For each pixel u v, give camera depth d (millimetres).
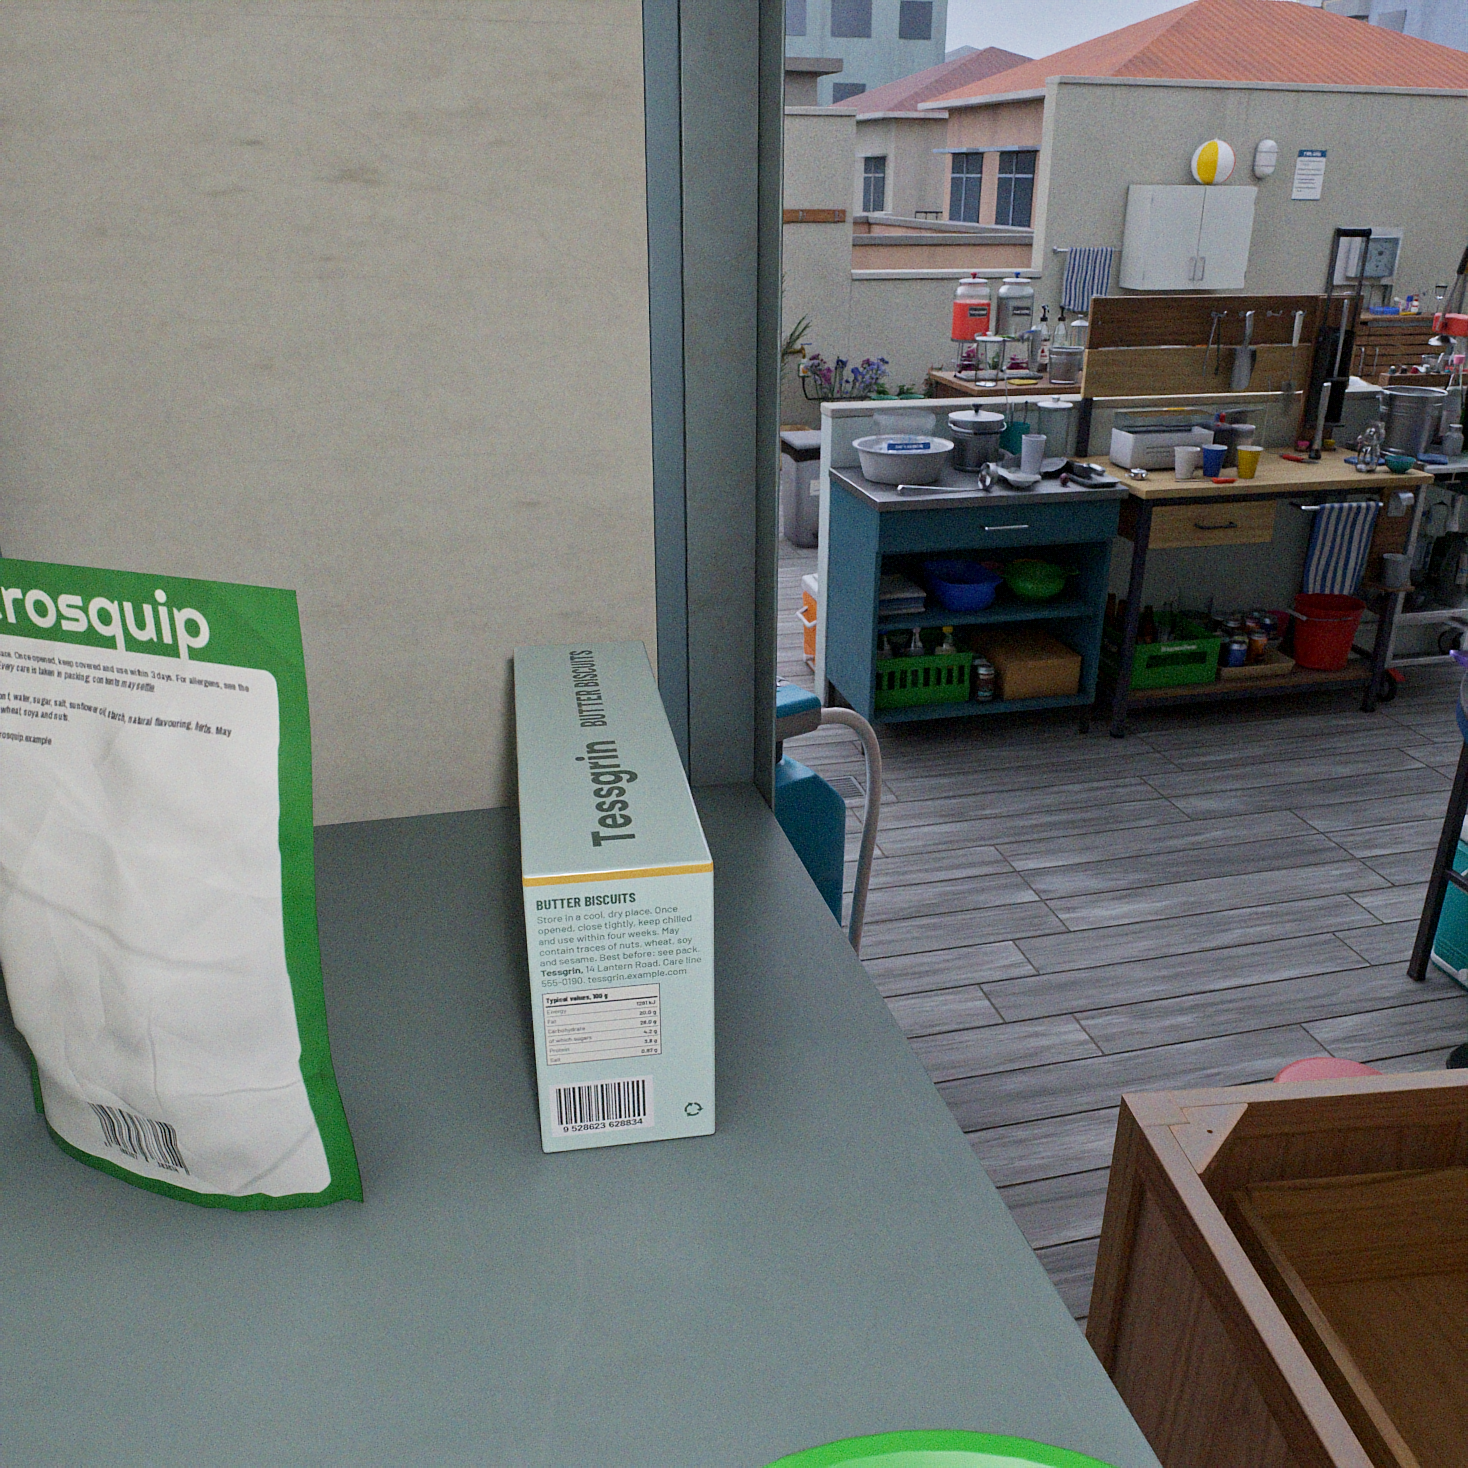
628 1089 406
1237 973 2924
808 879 572
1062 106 7809
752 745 658
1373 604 4422
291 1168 383
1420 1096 1190
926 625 3886
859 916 2620
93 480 566
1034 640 4242
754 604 629
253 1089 369
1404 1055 2653
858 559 3896
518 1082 444
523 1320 351
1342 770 3930
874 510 3717
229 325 555
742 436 596
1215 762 3980
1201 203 7946
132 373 553
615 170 569
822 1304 356
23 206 520
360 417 583
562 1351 342
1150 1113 1156
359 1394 329
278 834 339
